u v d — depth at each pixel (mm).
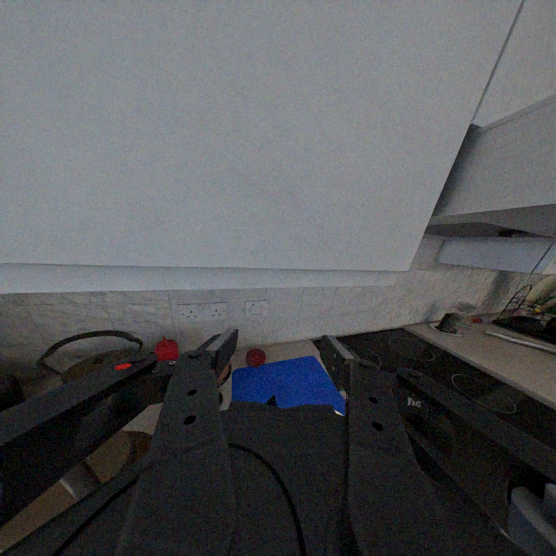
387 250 284
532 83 243
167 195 163
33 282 172
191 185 166
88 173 141
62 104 123
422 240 727
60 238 152
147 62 128
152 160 150
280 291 601
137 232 168
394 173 231
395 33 169
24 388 426
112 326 472
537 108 196
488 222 311
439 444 53
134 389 57
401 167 230
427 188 259
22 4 104
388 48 172
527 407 496
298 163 188
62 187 140
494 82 223
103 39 118
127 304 461
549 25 216
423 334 870
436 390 58
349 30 157
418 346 775
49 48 113
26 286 171
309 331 732
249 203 189
